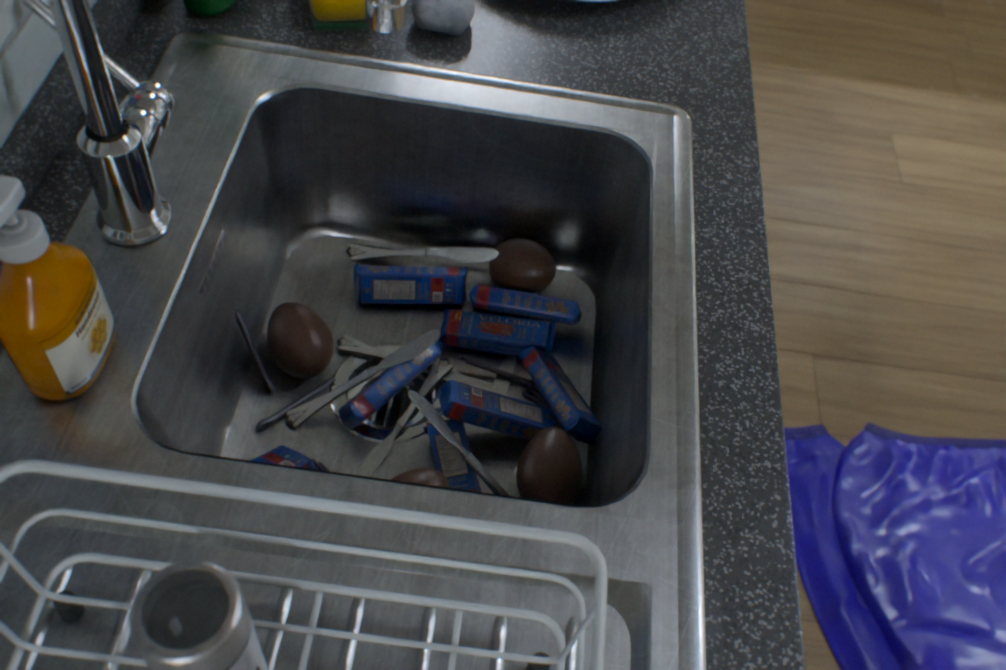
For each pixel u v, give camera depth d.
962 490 1.721
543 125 0.875
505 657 0.549
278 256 0.952
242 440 0.845
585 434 0.841
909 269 2.113
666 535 0.630
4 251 0.546
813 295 2.030
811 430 1.807
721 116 0.910
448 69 0.898
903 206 2.240
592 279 0.990
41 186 0.752
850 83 2.513
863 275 2.084
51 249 0.581
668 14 1.003
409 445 0.868
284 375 0.895
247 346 0.881
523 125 0.876
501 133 0.885
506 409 0.854
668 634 0.589
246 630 0.437
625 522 0.632
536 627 0.588
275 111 0.866
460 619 0.562
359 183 0.945
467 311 0.940
